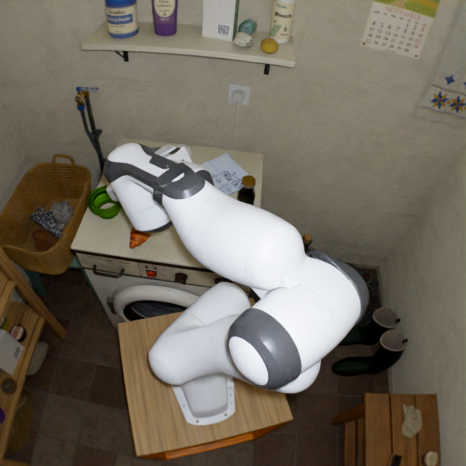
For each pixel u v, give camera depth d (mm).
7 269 1180
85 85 1347
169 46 1001
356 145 1443
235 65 1228
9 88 1370
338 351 1814
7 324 1442
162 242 1141
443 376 1268
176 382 656
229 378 985
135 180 592
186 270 1138
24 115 1488
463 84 1123
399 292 1810
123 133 1534
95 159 1678
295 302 418
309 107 1331
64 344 1727
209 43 1027
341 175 1587
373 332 1678
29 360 1377
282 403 958
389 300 1915
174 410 927
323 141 1451
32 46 1207
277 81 1260
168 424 902
